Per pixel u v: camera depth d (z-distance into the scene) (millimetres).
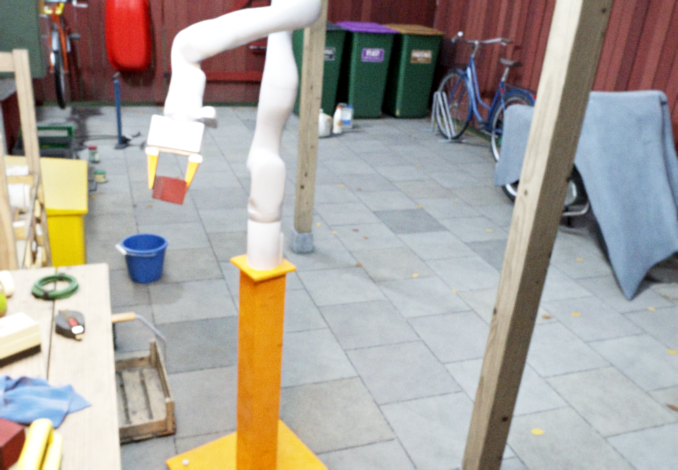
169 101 1364
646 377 2933
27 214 2088
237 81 7051
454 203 4852
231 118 6674
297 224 3773
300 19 1545
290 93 1640
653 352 3135
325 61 6646
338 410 2548
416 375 2804
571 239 4381
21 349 1242
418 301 3414
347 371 2792
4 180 1552
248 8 6773
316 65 3403
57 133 5692
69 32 6303
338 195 4809
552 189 1663
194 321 3060
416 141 6421
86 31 6349
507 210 4805
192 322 3050
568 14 1505
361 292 3455
